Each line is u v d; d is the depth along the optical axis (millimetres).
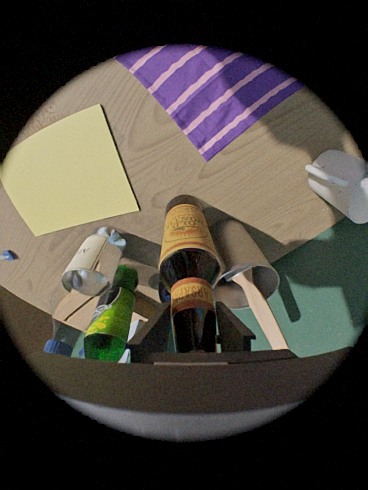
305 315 263
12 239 297
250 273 247
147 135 214
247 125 210
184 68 170
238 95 189
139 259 340
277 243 332
